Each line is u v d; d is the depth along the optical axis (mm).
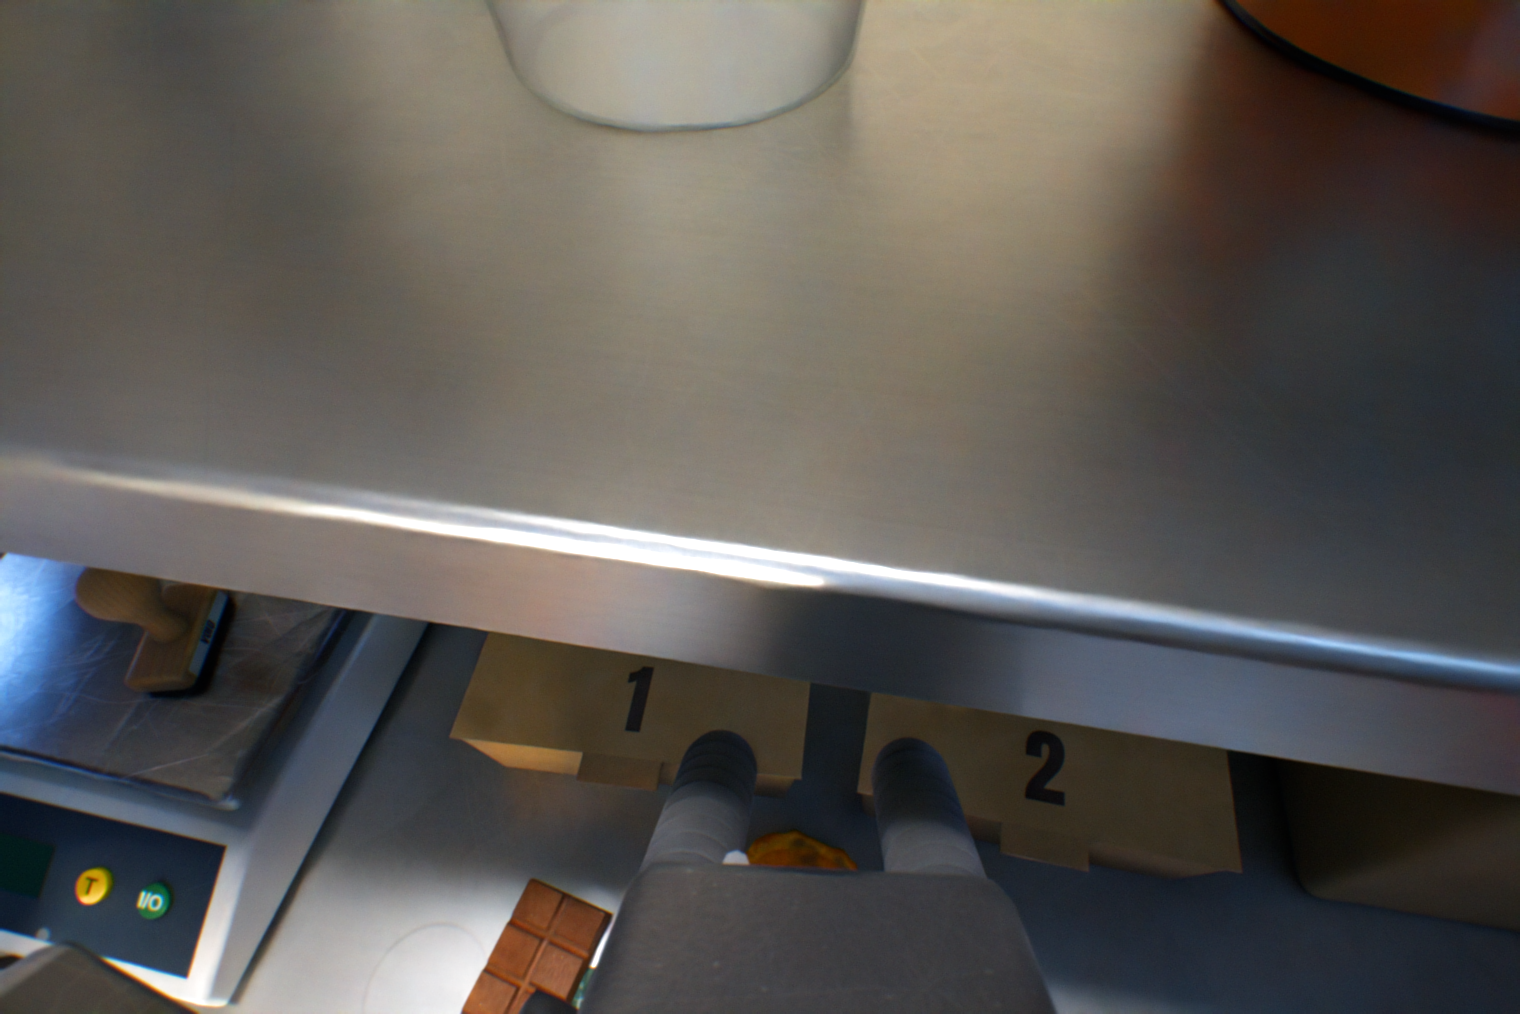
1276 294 96
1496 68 112
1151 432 82
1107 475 79
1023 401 85
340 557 84
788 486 78
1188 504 77
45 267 98
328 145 115
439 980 422
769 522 75
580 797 479
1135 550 73
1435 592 71
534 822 470
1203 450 81
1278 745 82
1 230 103
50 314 93
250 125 118
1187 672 74
